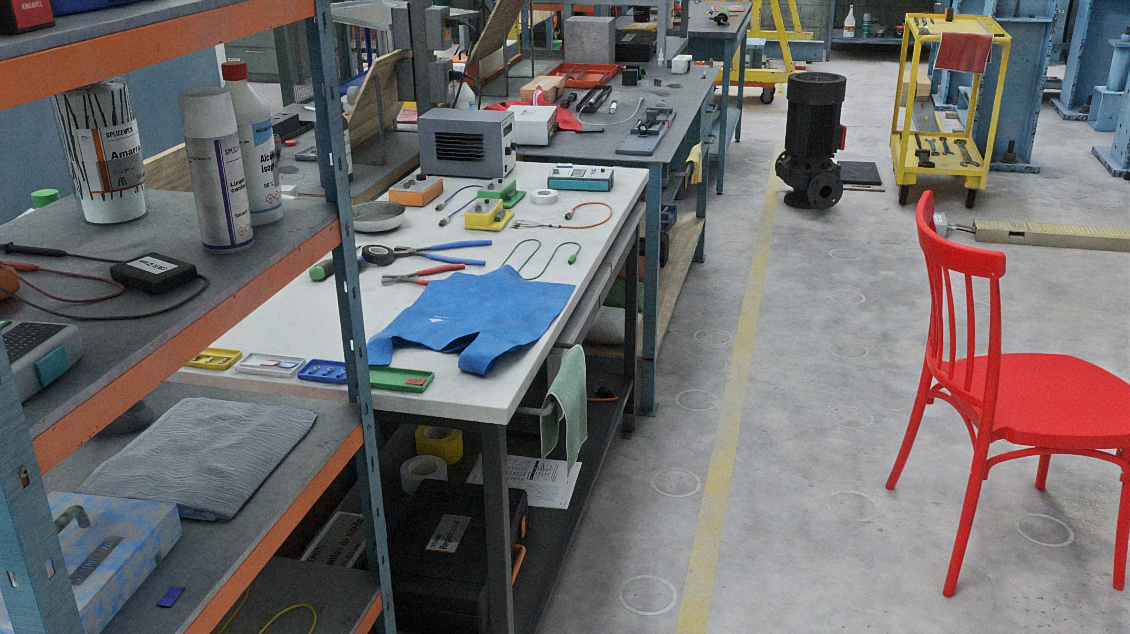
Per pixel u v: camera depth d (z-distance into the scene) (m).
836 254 4.547
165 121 4.719
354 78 7.288
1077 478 2.897
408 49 2.847
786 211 5.109
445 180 2.748
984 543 2.626
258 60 8.115
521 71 4.418
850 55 9.123
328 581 1.720
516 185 2.700
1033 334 3.771
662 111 3.350
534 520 2.404
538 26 9.558
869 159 5.976
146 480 1.382
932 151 5.360
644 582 2.495
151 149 4.637
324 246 1.391
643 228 4.285
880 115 6.992
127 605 1.168
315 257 1.368
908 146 5.482
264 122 1.321
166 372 1.063
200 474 1.393
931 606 2.407
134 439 1.489
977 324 3.856
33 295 1.150
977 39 4.606
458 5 10.083
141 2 1.052
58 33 0.869
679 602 2.428
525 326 1.874
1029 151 5.691
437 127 2.714
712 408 3.282
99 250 1.282
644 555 2.593
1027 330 3.804
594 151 2.971
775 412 3.256
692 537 2.660
